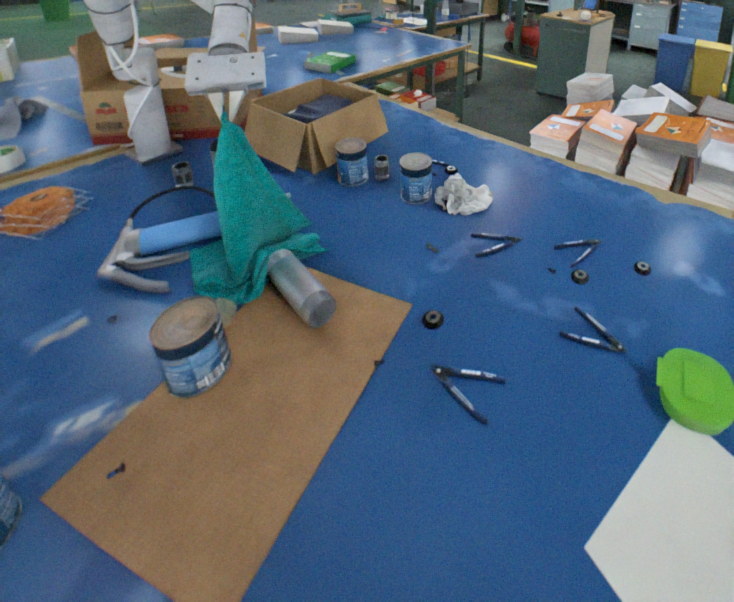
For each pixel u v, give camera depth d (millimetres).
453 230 907
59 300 569
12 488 348
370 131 1220
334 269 742
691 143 1277
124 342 525
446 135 1399
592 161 1477
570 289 756
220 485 384
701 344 636
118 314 566
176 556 324
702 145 1316
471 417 501
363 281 723
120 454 393
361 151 1028
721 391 521
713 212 1040
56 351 492
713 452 467
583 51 3699
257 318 604
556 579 344
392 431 471
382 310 659
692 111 1827
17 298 557
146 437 414
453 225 925
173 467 392
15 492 345
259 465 409
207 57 673
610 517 397
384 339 603
